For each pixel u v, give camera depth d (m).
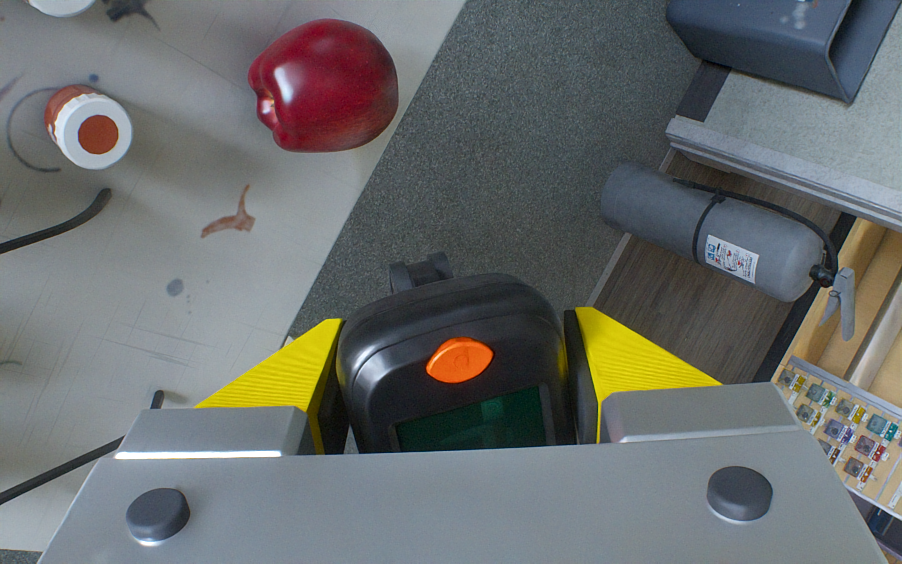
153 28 0.361
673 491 0.070
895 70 1.868
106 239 0.388
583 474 0.073
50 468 0.416
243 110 0.412
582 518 0.068
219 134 0.408
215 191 0.420
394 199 1.679
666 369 0.105
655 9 2.002
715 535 0.065
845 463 3.139
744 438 0.076
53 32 0.331
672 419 0.089
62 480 0.424
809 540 0.063
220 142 0.410
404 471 0.075
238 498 0.073
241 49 0.396
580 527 0.067
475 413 0.106
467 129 1.737
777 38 1.791
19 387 0.386
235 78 0.401
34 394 0.393
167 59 0.372
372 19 0.441
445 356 0.100
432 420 0.105
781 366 3.431
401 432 0.104
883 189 1.798
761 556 0.062
